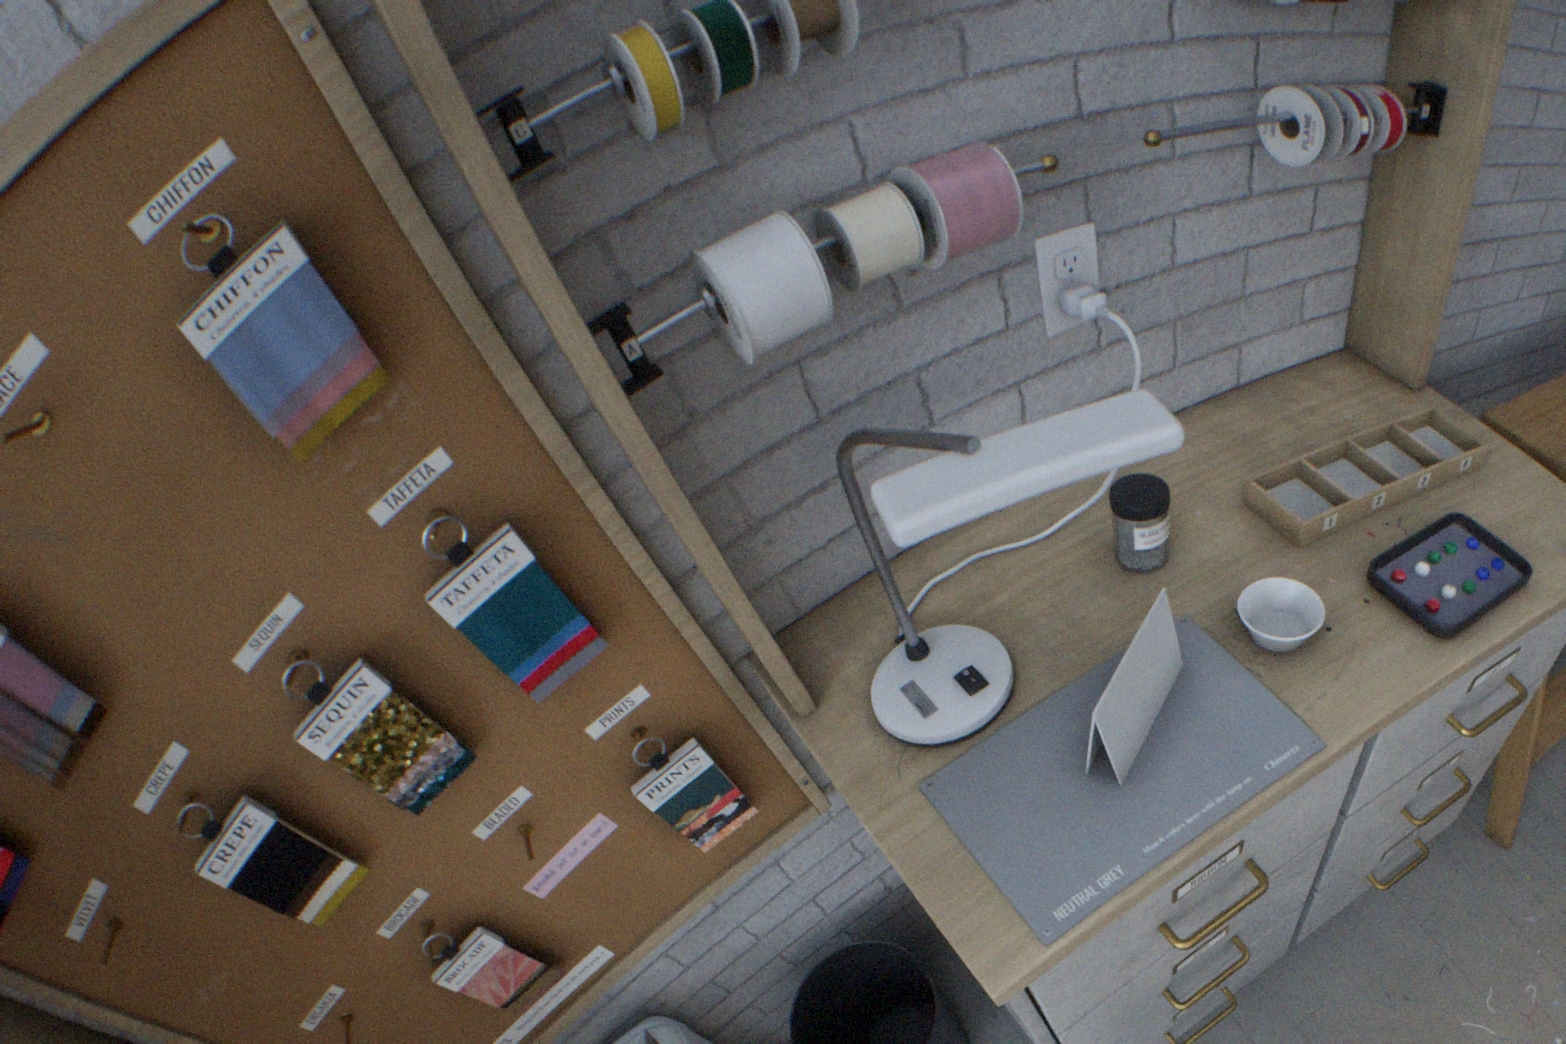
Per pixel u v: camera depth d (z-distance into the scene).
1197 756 0.705
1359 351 0.860
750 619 0.591
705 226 0.361
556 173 0.245
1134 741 0.690
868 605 0.765
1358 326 0.826
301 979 0.567
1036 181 0.477
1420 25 0.386
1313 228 0.665
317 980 0.586
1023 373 0.673
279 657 0.356
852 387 0.577
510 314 0.318
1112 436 0.423
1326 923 1.540
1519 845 1.576
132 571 0.191
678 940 1.048
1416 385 0.839
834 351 0.533
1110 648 0.740
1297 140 0.474
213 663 0.304
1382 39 0.423
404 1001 0.709
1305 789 0.787
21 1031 0.245
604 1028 1.066
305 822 0.472
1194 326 0.730
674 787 0.771
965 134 0.402
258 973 0.513
